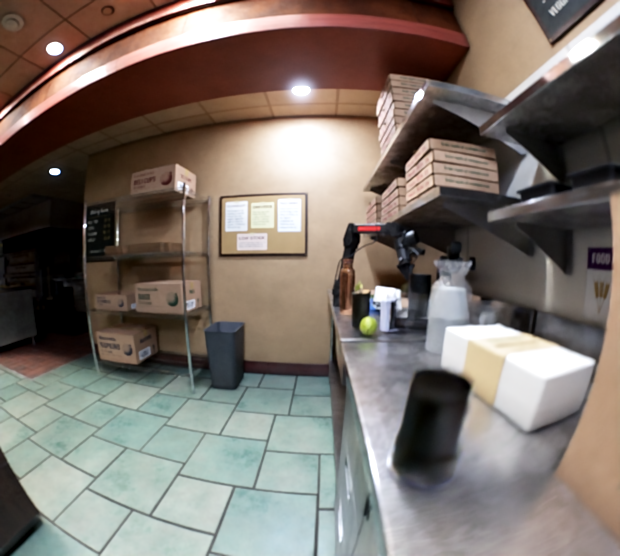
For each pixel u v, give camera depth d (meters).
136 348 2.157
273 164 2.265
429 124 0.914
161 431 1.485
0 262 4.260
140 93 1.287
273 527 0.857
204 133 2.275
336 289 1.370
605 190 0.230
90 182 2.454
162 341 2.604
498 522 0.143
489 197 0.686
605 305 0.408
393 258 2.282
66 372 2.096
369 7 0.828
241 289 2.446
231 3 0.879
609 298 0.393
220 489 1.064
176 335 2.577
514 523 0.132
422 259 1.936
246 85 1.397
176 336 2.578
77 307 4.400
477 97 0.641
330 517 0.913
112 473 1.015
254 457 1.334
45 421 1.255
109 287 2.591
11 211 3.542
